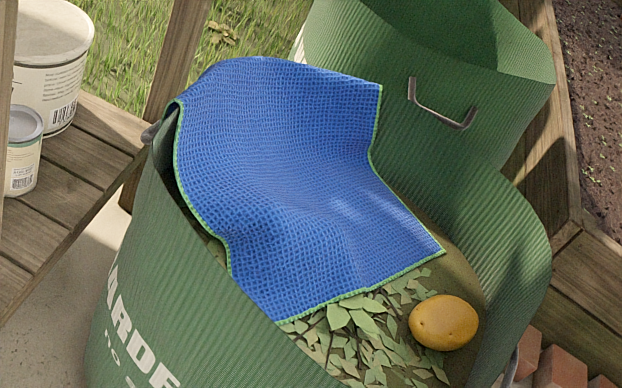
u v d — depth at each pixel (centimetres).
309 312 65.3
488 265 68.7
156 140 62.9
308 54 101.8
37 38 82.7
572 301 94.1
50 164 90.8
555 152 101.6
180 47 85.3
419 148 73.6
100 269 108.5
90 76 139.1
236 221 65.4
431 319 61.0
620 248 82.8
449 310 60.8
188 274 55.9
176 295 58.6
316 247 64.6
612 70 134.5
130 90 137.3
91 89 136.3
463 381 62.4
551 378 93.9
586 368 95.3
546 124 111.8
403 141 75.0
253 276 66.4
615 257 82.7
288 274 65.4
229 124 71.7
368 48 87.4
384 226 74.1
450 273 71.1
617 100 123.6
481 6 103.4
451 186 71.8
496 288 66.6
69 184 88.7
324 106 77.2
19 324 101.2
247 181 68.1
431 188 74.7
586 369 95.1
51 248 82.0
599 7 164.9
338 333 65.0
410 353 63.8
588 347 96.5
